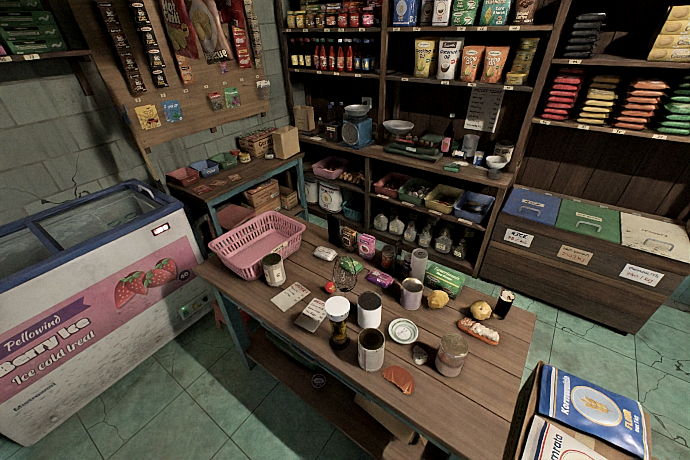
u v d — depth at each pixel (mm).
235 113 2340
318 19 2187
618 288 1700
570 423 876
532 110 1680
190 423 1506
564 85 1565
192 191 1964
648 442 852
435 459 1202
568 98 1580
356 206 3002
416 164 2063
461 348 830
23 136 1478
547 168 2017
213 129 2245
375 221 2632
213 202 1959
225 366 1749
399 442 1253
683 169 1640
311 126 2742
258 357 1588
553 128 1889
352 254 1335
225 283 1212
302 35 2572
